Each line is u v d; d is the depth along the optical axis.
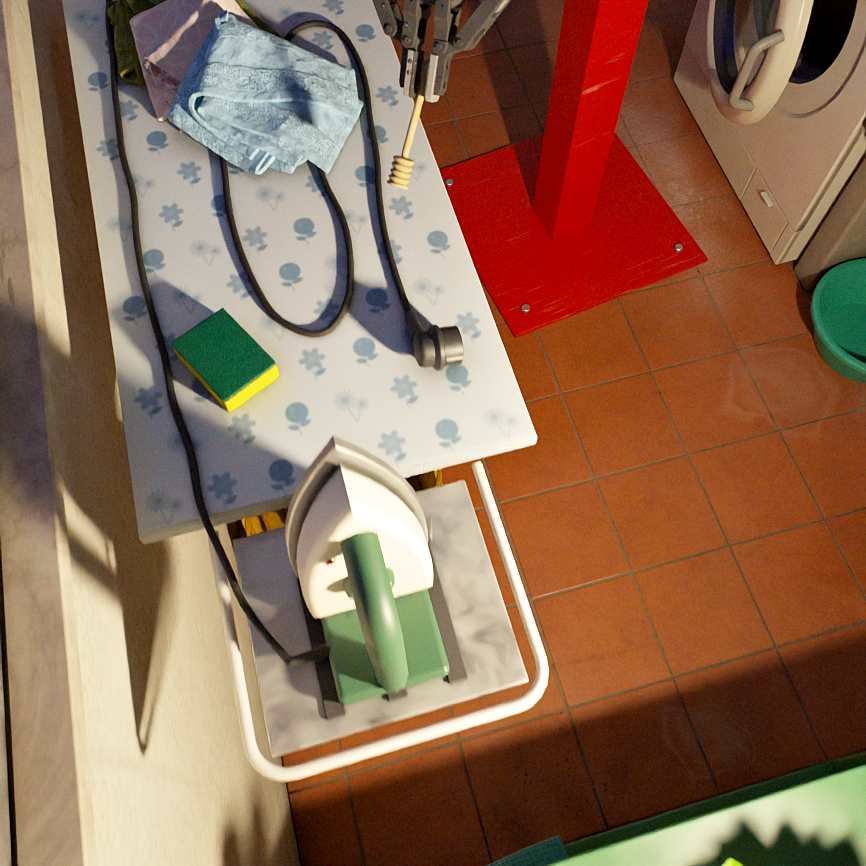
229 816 0.962
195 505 0.707
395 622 0.534
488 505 0.743
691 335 1.825
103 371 0.894
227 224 0.836
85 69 0.924
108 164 0.867
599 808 1.419
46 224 0.821
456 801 1.420
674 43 2.212
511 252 1.901
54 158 0.922
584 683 1.505
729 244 1.932
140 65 0.902
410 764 1.444
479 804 1.419
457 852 1.387
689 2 2.279
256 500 0.710
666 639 1.541
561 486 1.671
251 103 0.860
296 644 0.689
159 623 0.862
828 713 1.488
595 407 1.746
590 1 1.407
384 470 0.552
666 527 1.634
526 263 1.889
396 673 0.604
